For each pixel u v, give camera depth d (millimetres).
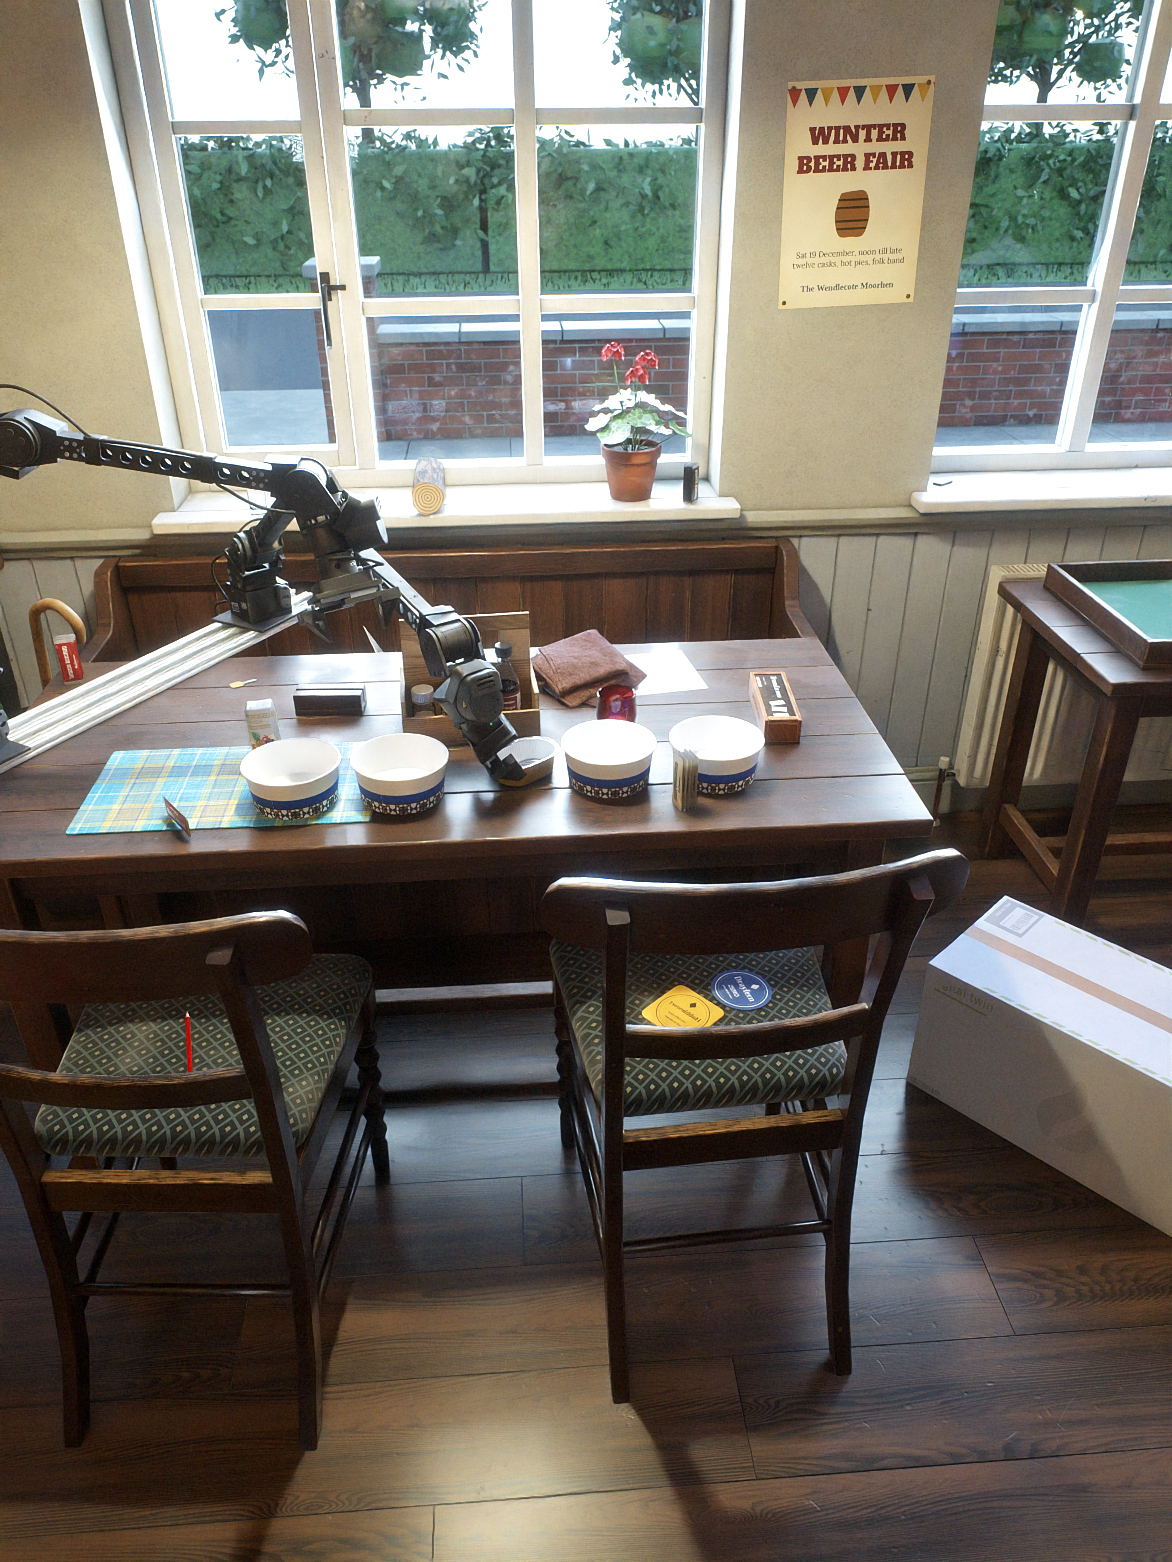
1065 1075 1965
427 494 2509
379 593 1691
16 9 2086
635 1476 1593
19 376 2403
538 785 1783
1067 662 2474
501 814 1709
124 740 1924
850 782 1785
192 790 1772
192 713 2010
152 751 1884
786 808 1719
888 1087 2232
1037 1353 1748
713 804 1730
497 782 1792
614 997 1375
